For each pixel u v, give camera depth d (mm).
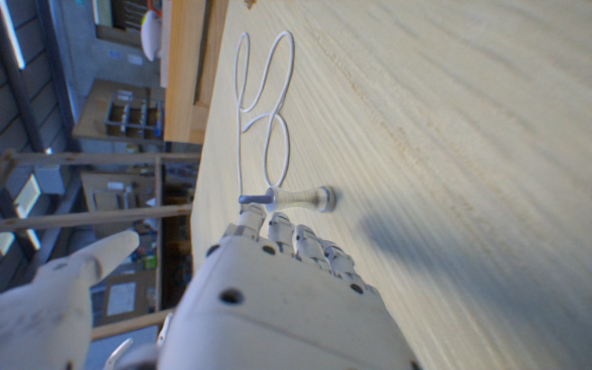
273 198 207
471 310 132
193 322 53
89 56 6337
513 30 119
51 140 6611
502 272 121
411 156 165
